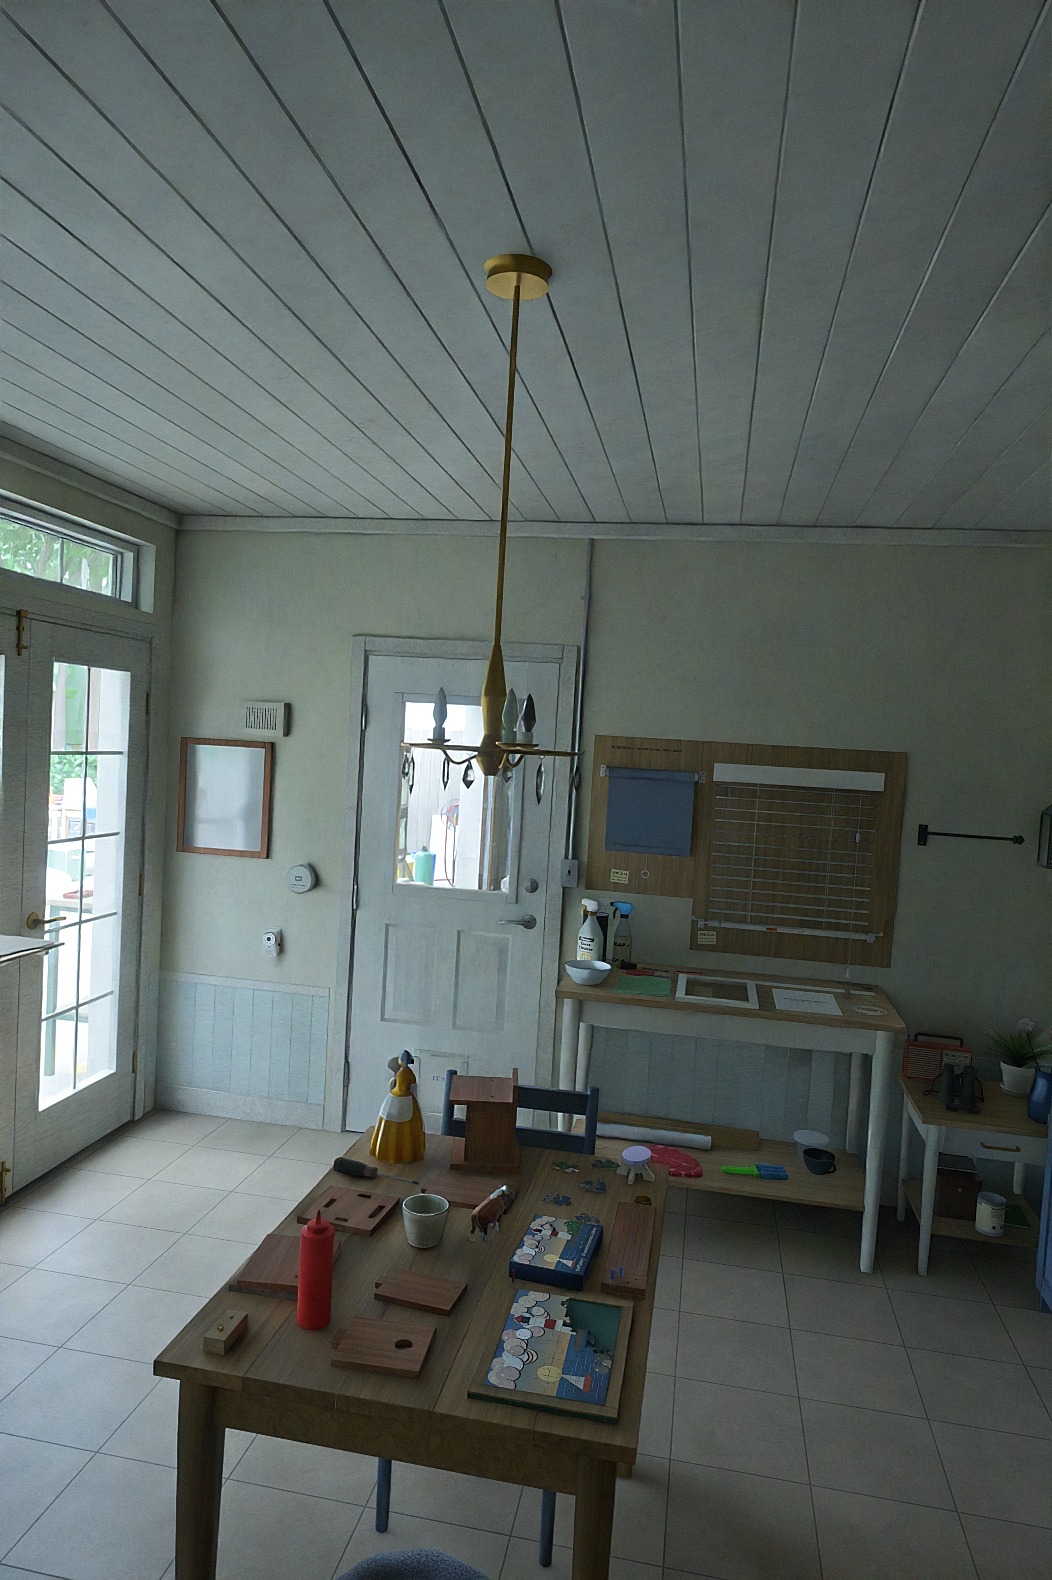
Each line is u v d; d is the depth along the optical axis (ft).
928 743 12.564
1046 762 12.324
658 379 7.913
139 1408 8.279
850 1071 12.771
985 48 4.060
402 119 4.754
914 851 12.646
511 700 5.994
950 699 12.496
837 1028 11.112
